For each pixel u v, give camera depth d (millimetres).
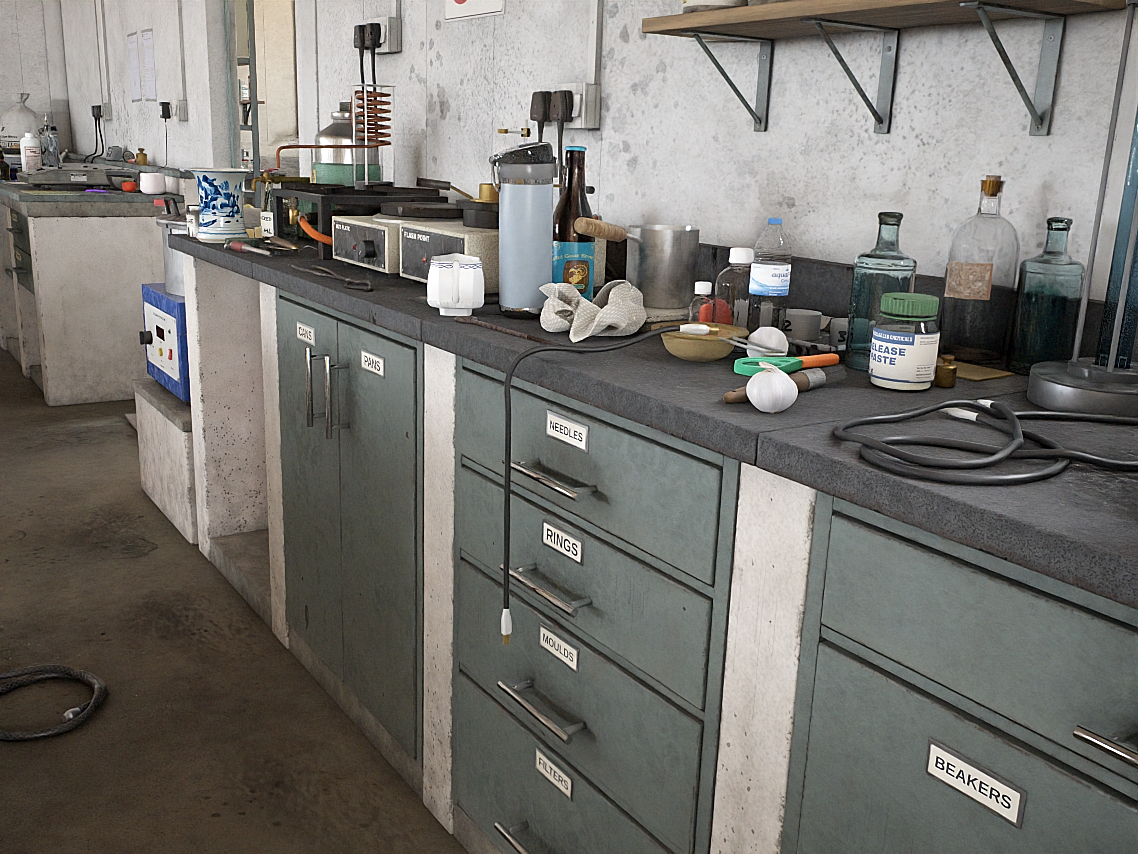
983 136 1499
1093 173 1376
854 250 1710
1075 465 959
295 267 2112
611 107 2191
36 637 2449
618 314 1479
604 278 1937
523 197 1565
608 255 2204
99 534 3078
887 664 970
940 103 1550
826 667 1027
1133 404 1112
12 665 2319
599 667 1356
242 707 2182
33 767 1955
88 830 1786
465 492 1607
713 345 1332
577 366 1307
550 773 1486
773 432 1034
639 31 2090
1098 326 1361
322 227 2289
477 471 1589
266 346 2307
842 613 1002
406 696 1880
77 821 1808
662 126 2065
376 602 1946
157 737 2064
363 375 1877
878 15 1450
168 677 2291
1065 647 817
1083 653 805
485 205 1875
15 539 3019
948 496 860
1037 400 1183
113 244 4429
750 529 1100
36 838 1762
